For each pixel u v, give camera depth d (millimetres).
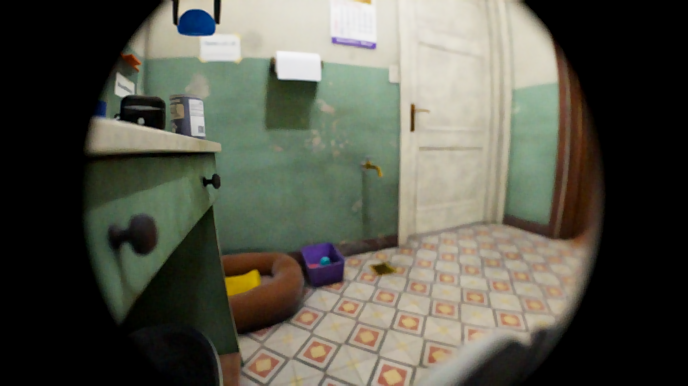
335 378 694
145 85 1020
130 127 165
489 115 1969
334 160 1435
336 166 1446
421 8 1579
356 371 719
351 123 1433
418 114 1703
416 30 1588
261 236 1359
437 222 1951
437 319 945
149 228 159
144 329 554
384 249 1670
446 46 1693
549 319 839
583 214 1617
